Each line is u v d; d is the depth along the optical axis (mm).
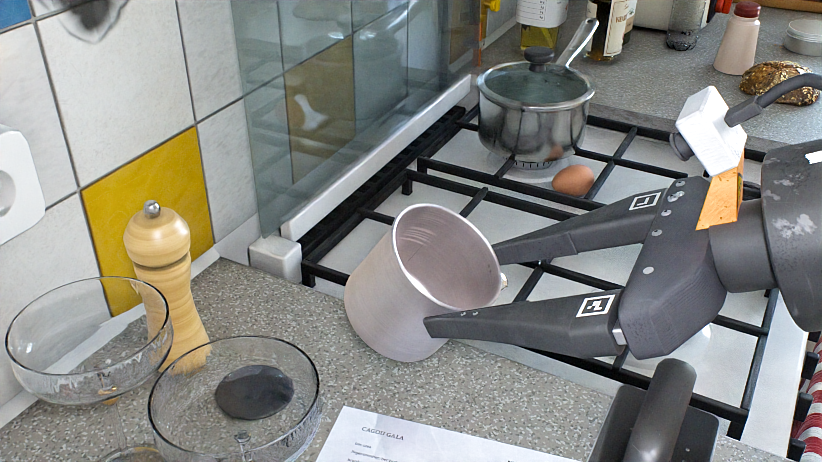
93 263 736
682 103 1245
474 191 1030
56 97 652
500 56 1403
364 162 1018
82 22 650
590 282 865
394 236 535
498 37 1481
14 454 663
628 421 474
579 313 441
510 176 1122
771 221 397
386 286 538
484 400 716
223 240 916
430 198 1077
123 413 700
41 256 681
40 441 674
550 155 1074
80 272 725
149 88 738
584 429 689
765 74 1264
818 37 1391
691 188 502
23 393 708
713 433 447
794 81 398
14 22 600
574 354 440
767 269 425
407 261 623
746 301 899
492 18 1444
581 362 768
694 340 833
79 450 666
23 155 592
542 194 1031
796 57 1405
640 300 415
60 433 681
